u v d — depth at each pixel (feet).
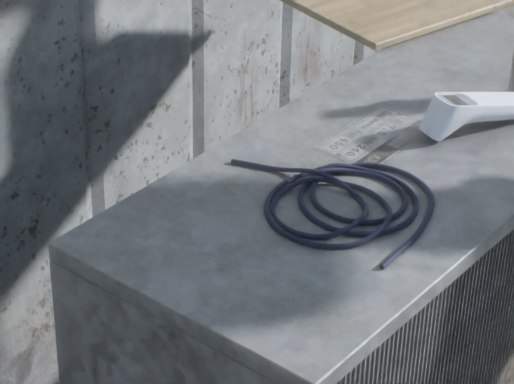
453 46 4.953
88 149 5.803
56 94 5.451
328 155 4.182
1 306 5.661
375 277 3.576
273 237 3.747
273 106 6.902
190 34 6.095
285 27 6.752
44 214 5.672
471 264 3.737
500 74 4.739
